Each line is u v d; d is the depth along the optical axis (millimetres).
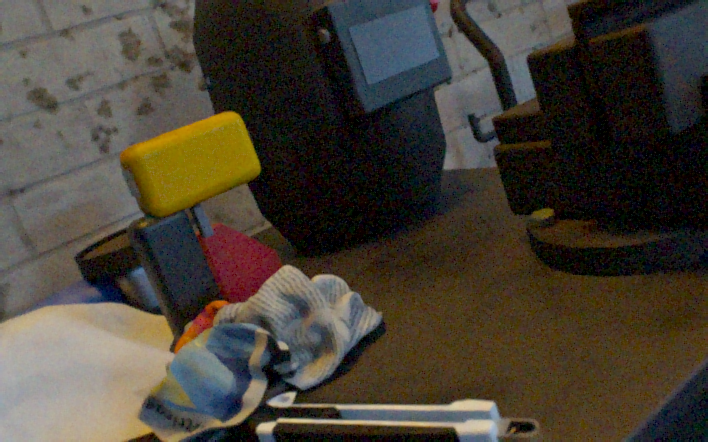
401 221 603
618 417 246
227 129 452
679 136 325
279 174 576
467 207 586
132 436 369
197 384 329
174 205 433
